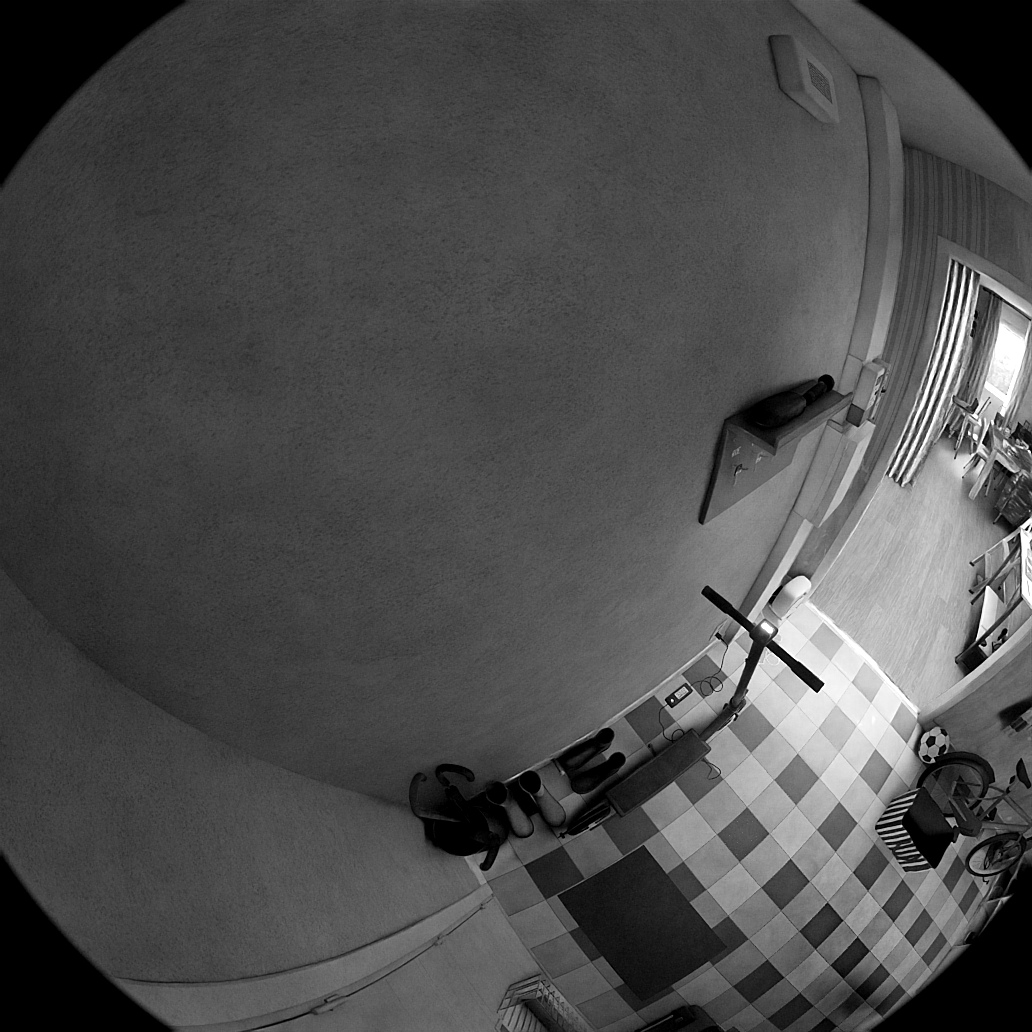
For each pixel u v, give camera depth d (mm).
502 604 563
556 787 1456
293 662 416
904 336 847
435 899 701
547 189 243
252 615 346
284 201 163
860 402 782
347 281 225
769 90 198
